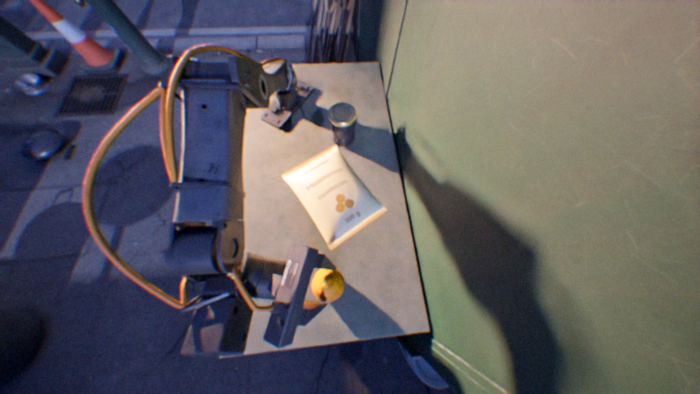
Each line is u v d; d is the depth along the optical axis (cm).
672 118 11.5
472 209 29.7
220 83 25.8
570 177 16.8
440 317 43.0
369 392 117.0
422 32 41.0
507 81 22.1
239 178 27.6
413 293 49.7
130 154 162.8
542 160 19.0
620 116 13.6
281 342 26.3
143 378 115.4
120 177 155.9
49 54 183.9
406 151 56.0
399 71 56.6
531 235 20.7
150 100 24.5
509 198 23.1
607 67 14.1
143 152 163.9
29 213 144.2
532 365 21.8
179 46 206.2
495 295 26.5
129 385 114.1
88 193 22.7
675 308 11.9
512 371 24.6
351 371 120.0
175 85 23.2
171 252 23.1
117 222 144.3
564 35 16.5
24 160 157.7
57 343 119.4
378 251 52.8
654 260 12.6
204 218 23.9
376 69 75.2
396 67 58.8
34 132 166.4
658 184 12.2
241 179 28.2
